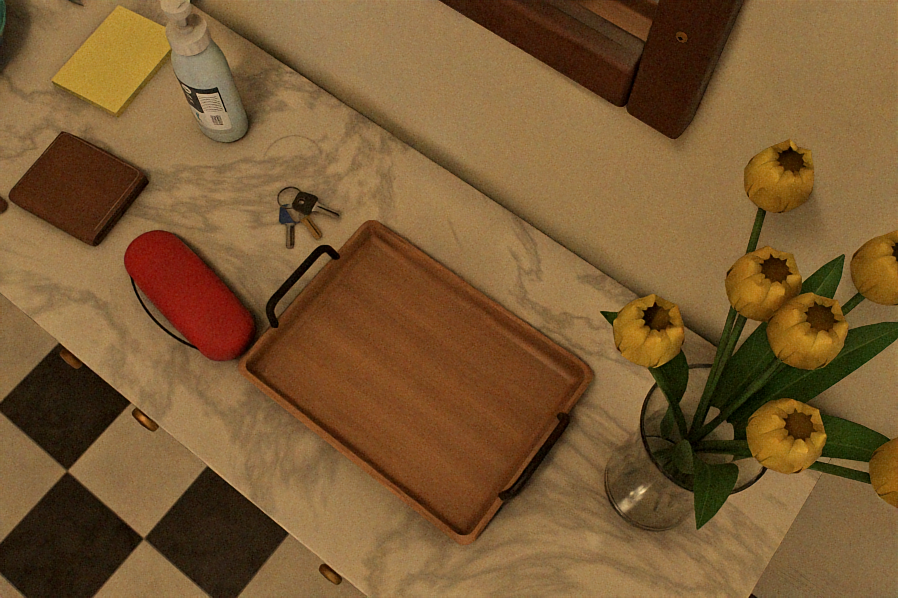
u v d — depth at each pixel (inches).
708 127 24.92
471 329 33.19
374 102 37.12
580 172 31.06
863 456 19.92
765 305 17.65
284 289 31.95
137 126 37.13
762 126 23.51
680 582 29.78
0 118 37.31
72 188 35.12
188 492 63.10
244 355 32.03
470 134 34.00
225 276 34.34
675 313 17.96
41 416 65.33
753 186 19.22
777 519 30.61
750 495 30.95
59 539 61.76
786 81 21.75
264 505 30.81
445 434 31.58
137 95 37.77
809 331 16.74
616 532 30.44
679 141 26.23
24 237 35.03
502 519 30.62
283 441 31.73
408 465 31.13
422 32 30.61
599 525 30.54
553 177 32.51
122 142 36.82
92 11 39.62
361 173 36.20
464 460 31.20
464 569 29.95
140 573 60.85
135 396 32.40
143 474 63.61
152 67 37.95
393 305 33.58
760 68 21.97
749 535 30.40
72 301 33.92
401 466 31.11
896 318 26.06
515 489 29.15
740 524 30.55
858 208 23.55
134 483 63.35
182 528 62.09
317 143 36.78
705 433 24.44
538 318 33.64
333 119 37.26
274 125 37.14
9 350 67.42
